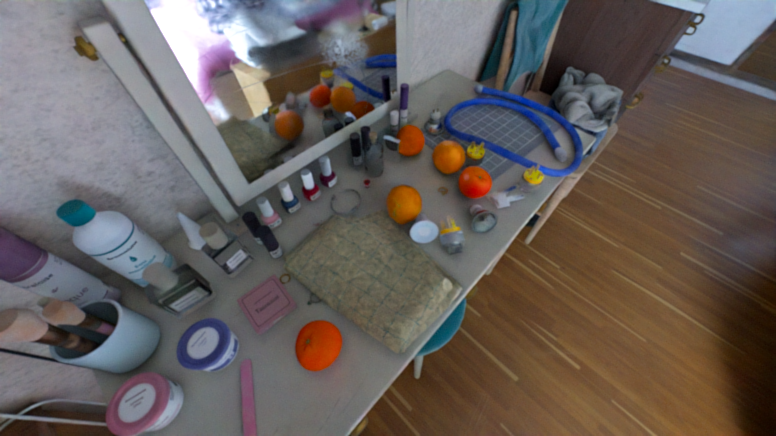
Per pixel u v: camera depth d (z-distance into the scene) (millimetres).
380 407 1024
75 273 406
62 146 374
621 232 1461
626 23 1136
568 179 1077
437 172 647
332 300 458
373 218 554
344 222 527
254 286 490
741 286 1303
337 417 387
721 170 1722
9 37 298
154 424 357
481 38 963
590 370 1100
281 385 407
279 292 467
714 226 1489
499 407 1029
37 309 461
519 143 702
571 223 1488
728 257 1387
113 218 398
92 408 659
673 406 1037
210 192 482
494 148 603
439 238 549
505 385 1068
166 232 545
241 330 449
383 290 452
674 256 1386
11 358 475
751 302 1261
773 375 1099
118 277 496
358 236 510
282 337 444
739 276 1331
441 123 742
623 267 1349
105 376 411
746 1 2021
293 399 398
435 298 441
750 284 1309
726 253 1399
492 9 912
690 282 1311
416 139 630
